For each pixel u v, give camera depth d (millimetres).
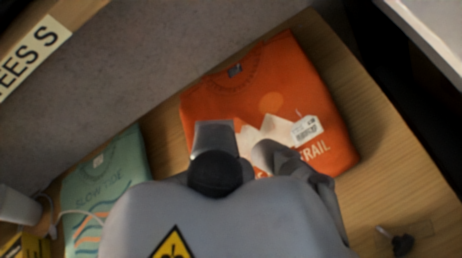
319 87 519
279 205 93
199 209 94
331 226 97
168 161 637
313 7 654
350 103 504
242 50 674
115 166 679
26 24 176
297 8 646
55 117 676
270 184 100
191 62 676
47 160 764
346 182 453
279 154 204
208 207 95
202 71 702
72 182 728
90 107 686
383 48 799
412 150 425
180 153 630
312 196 100
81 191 699
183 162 617
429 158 408
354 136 477
